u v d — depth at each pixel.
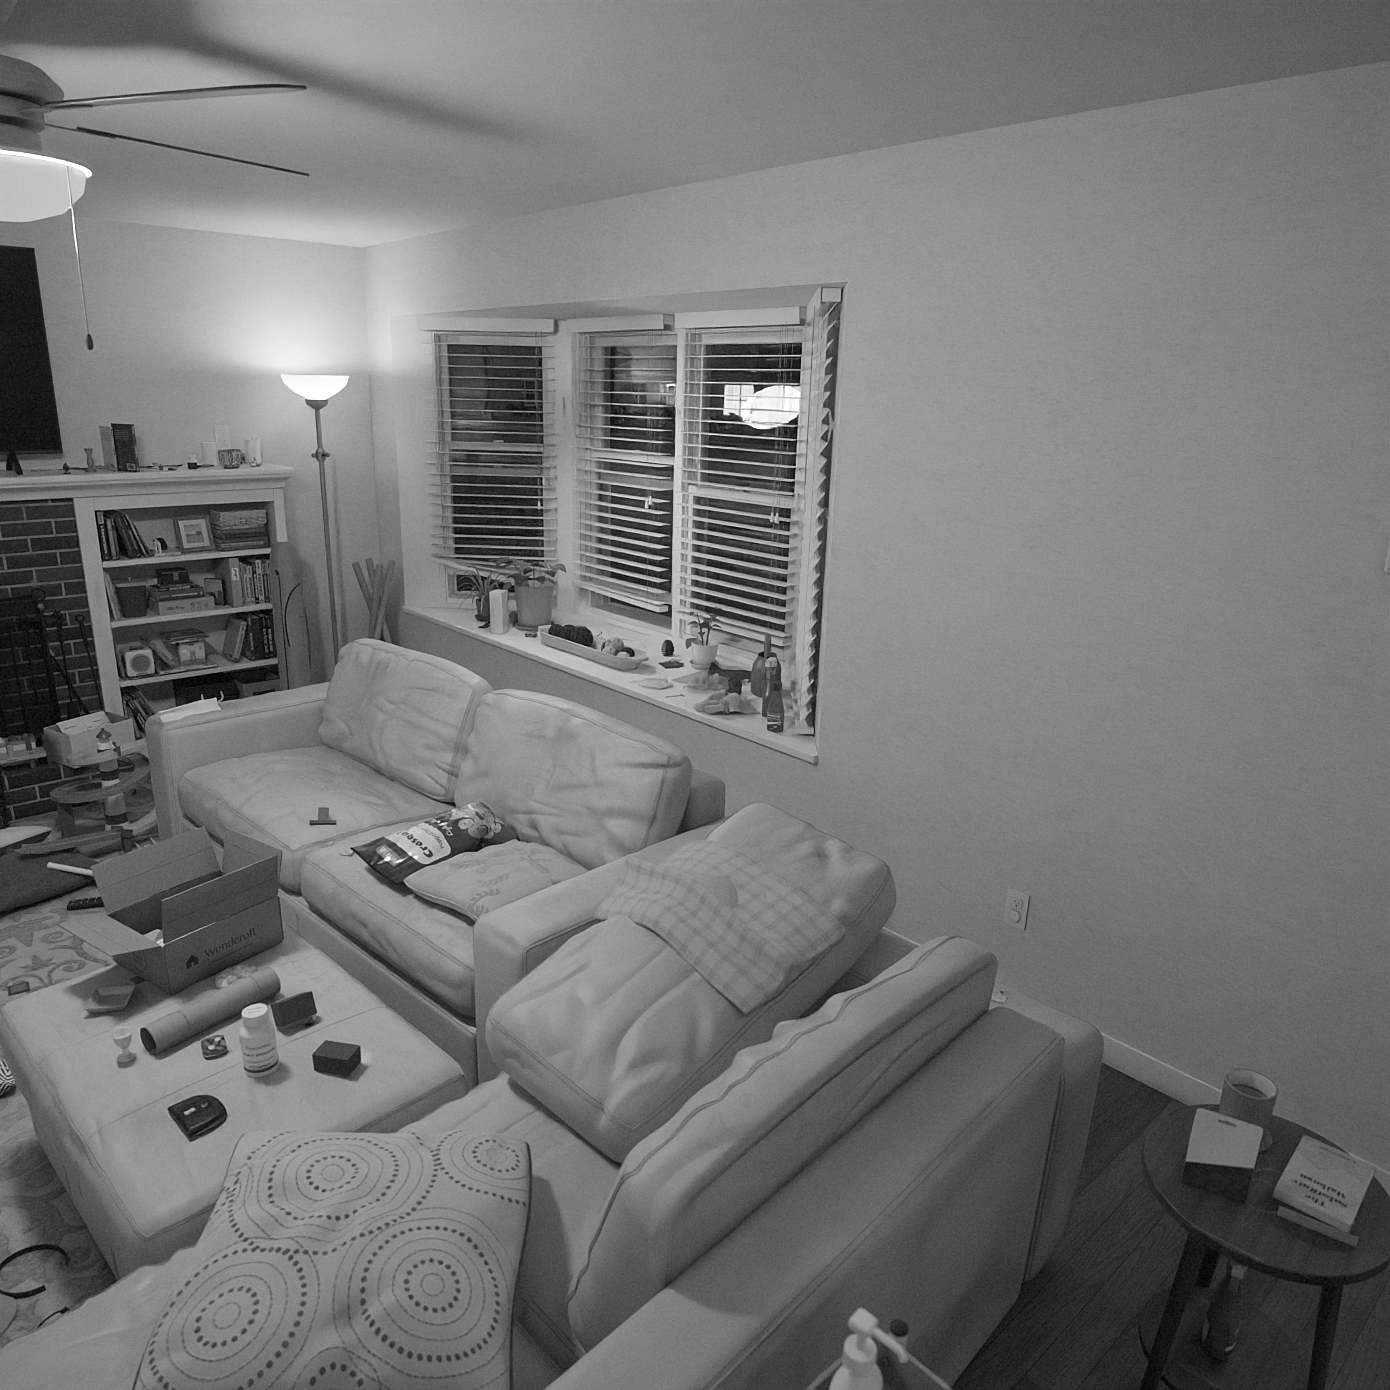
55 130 2.815
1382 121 1.969
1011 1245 1.853
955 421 2.817
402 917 2.626
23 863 3.536
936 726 3.056
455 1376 1.298
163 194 3.790
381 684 3.598
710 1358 1.169
